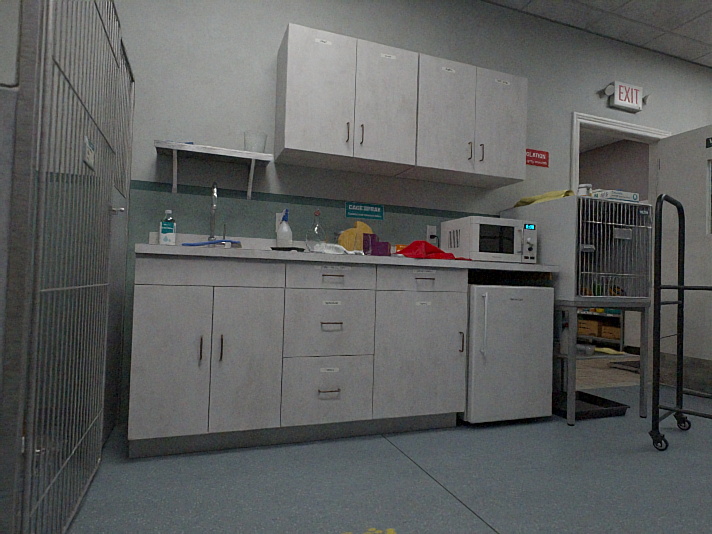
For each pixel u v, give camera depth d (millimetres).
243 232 2536
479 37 3116
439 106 2625
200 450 1965
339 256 2102
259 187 2571
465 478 1777
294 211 2641
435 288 2303
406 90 2551
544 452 2082
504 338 2421
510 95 2806
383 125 2498
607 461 1997
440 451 2053
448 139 2644
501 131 2778
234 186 2523
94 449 1634
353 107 2436
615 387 3498
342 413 2118
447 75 2648
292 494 1600
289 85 2314
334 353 2108
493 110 2759
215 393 1919
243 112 2546
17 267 916
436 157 2614
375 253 2275
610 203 2687
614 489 1721
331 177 2724
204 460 1871
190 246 1873
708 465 1988
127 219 2286
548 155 3313
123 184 2188
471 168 2697
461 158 2674
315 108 2361
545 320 2521
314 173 2687
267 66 2597
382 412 2190
